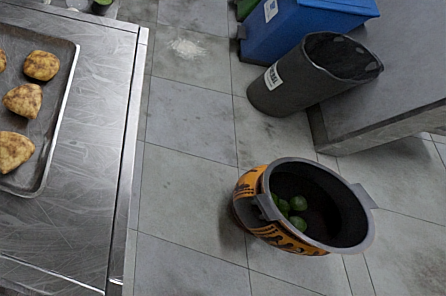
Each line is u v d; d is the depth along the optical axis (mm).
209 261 1754
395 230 1889
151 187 1949
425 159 2122
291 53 1979
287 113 2172
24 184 489
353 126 1928
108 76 605
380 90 1843
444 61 1611
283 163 1598
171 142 2112
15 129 537
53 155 517
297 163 1606
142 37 664
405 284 1754
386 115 1776
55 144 527
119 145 530
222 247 1793
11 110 537
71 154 519
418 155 2134
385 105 1796
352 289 1726
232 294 1682
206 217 1871
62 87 583
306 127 2209
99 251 445
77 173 502
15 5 701
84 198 482
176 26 2677
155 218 1855
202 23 2702
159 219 1853
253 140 2143
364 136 1869
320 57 2082
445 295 1740
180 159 2052
